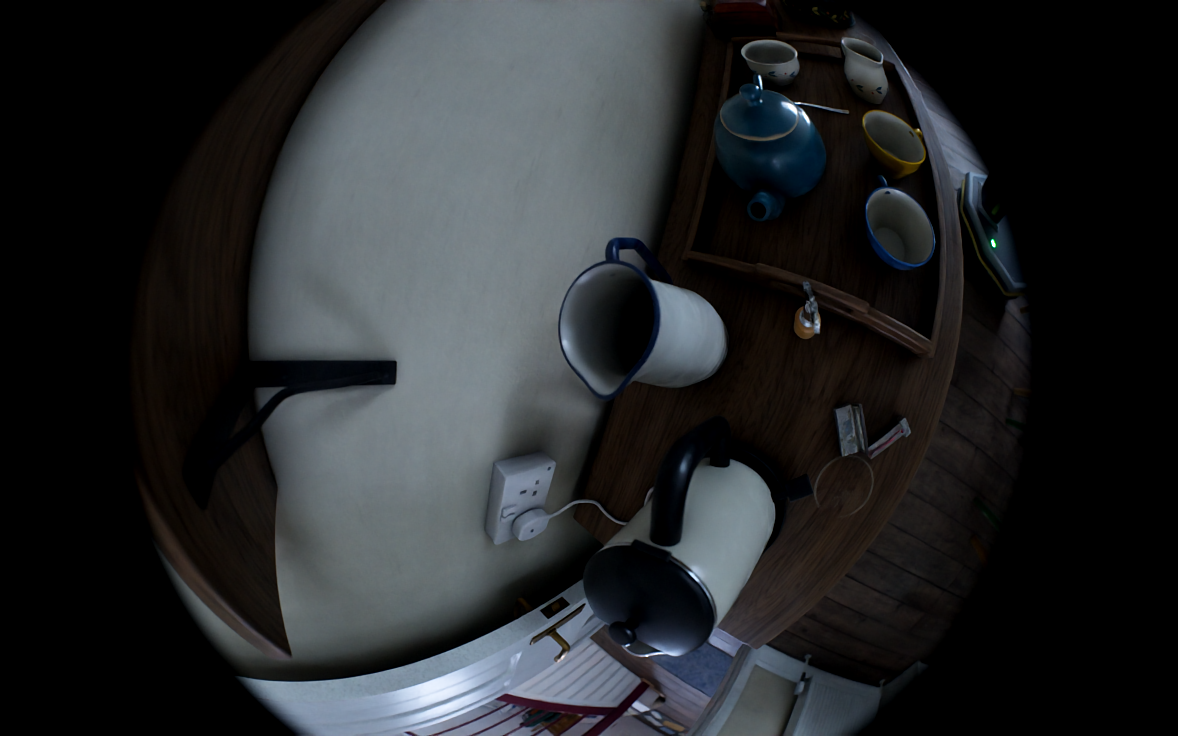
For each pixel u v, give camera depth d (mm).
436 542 311
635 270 179
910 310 139
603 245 329
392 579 269
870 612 400
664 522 158
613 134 261
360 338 180
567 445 439
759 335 285
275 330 121
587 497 481
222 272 51
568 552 641
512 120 182
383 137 122
